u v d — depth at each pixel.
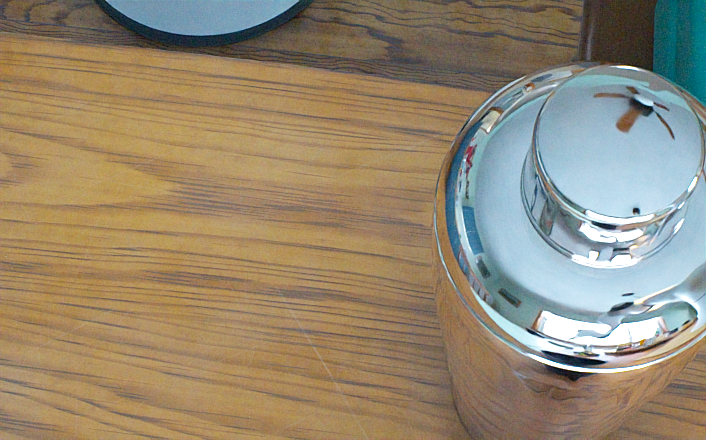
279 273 0.640
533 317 0.433
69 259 0.643
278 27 1.530
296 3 1.522
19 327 0.633
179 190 0.653
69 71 0.672
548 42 1.521
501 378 0.479
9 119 0.664
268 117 0.663
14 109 0.666
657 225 0.411
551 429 0.521
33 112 0.665
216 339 0.631
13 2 1.543
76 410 0.621
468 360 0.491
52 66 0.673
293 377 0.625
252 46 1.523
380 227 0.646
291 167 0.656
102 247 0.644
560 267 0.431
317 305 0.635
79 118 0.664
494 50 1.519
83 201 0.651
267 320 0.633
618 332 0.431
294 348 0.629
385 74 1.511
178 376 0.626
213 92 0.668
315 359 0.627
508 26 1.528
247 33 1.518
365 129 0.661
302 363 0.627
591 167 0.406
